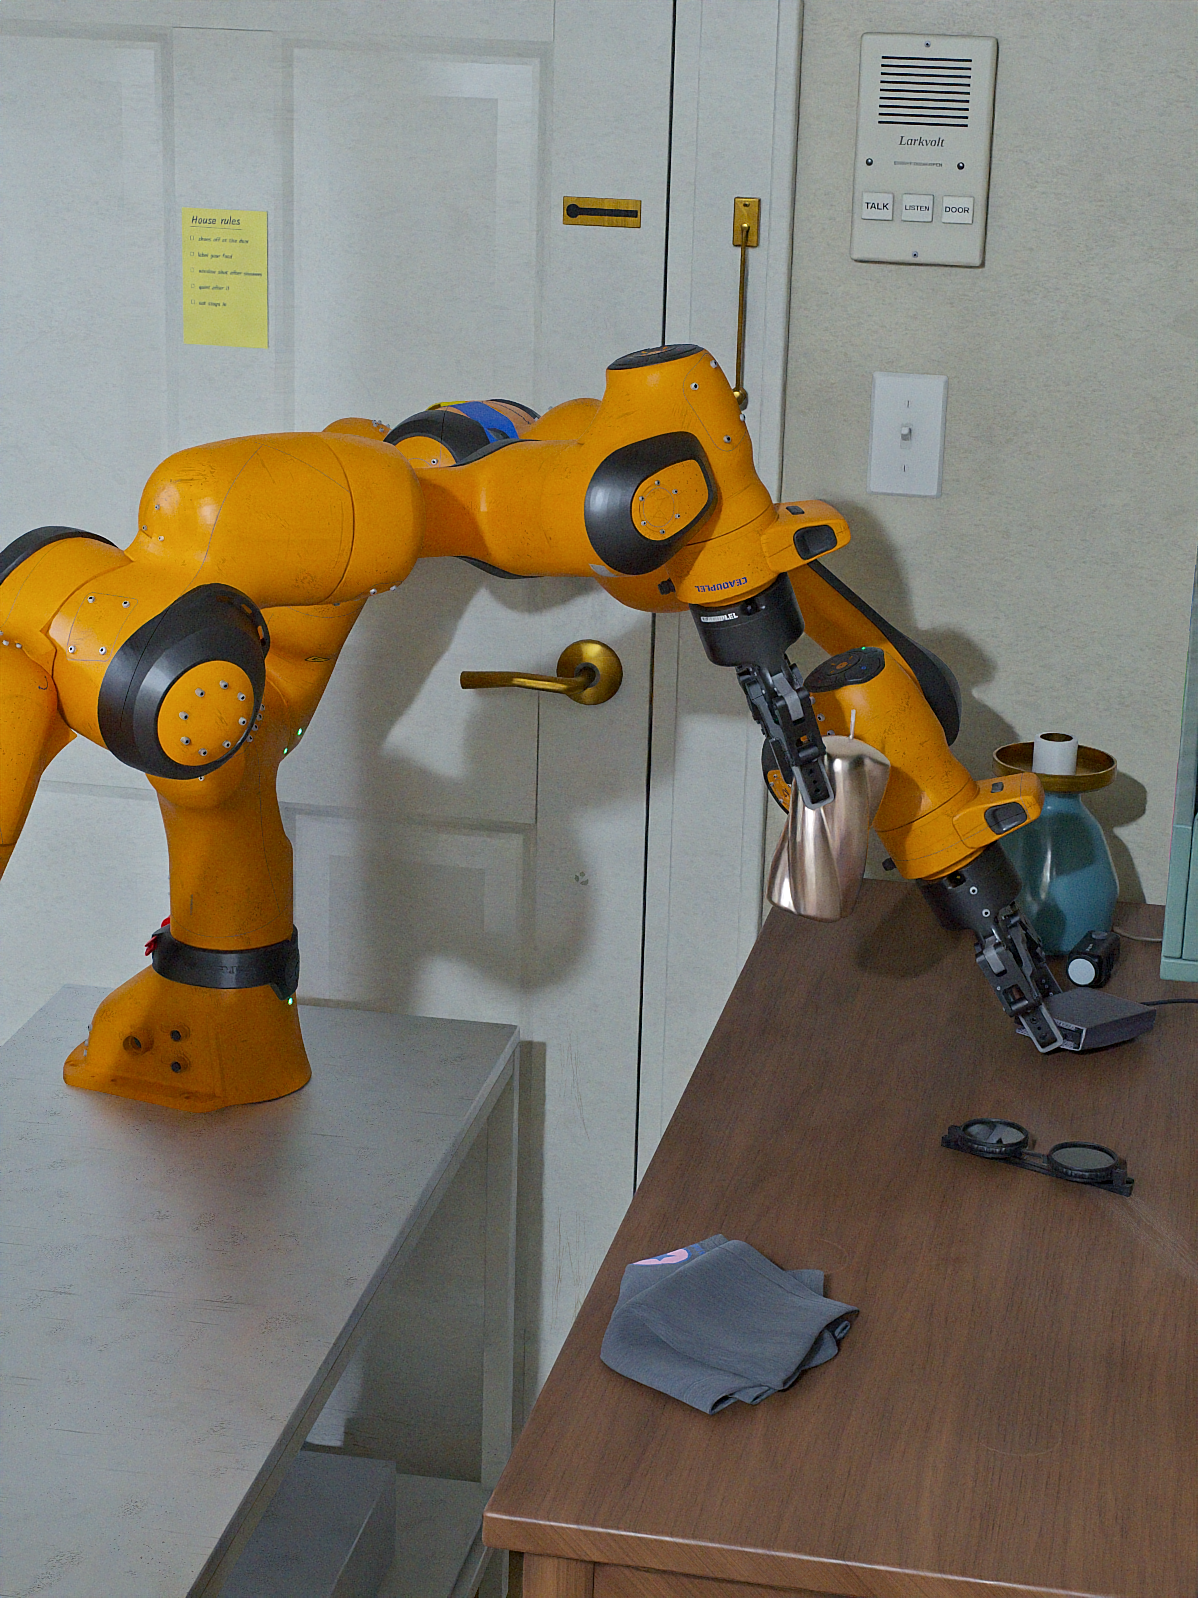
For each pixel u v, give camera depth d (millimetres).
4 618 1842
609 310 2823
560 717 2947
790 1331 1905
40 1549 1979
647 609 2491
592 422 2079
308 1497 2806
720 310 2786
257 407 2921
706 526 2112
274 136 2843
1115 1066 2412
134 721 1774
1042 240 2724
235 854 2637
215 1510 2031
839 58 2716
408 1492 3016
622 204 2790
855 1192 2165
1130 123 2680
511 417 2528
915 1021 2495
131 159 2883
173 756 1794
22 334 2953
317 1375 2219
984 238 2729
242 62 2829
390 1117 2678
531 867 3001
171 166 2873
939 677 2475
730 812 2922
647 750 2939
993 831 2372
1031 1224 2122
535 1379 3159
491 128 2802
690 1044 2999
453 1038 2864
